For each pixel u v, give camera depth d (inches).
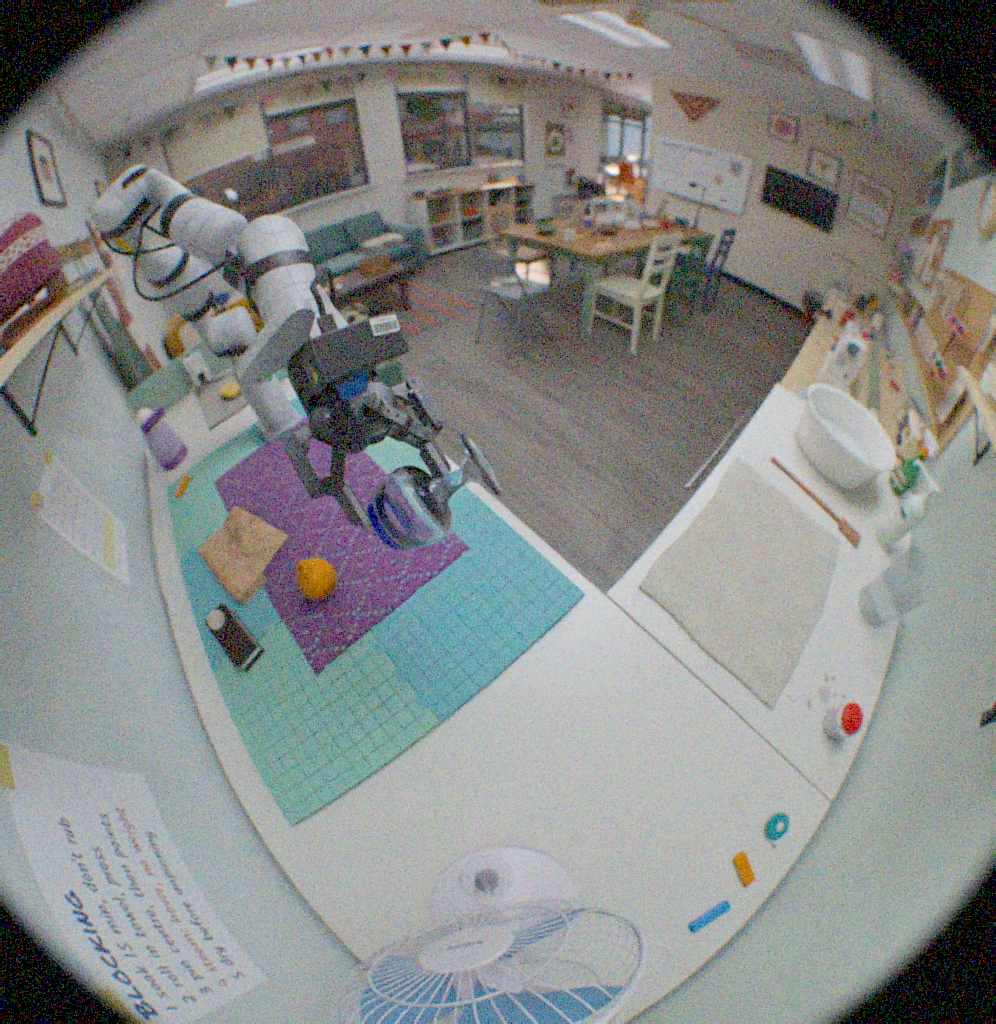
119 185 7.39
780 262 120.52
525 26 48.45
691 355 101.62
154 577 26.06
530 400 89.69
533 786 17.38
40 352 15.74
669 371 96.16
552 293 128.48
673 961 8.89
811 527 25.08
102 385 29.90
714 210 128.56
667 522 67.57
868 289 89.26
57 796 4.79
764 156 85.71
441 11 35.86
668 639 21.67
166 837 9.09
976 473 13.70
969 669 7.78
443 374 98.30
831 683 17.81
